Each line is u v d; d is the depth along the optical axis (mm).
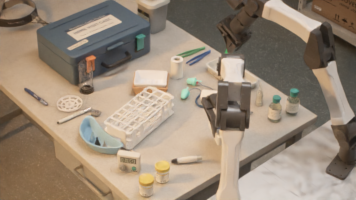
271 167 2464
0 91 4011
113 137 2459
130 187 2349
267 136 2553
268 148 2537
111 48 2704
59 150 2633
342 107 2379
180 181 2378
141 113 2500
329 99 2386
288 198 2365
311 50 2297
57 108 2617
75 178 3544
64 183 3517
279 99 2552
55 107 2621
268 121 2611
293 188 2398
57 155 2666
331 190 2399
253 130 2572
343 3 4266
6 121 3828
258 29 4552
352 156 2458
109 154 2454
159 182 2370
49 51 2734
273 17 2347
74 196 3459
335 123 2410
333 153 2528
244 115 2062
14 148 3680
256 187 2394
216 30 4520
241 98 2057
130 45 2784
